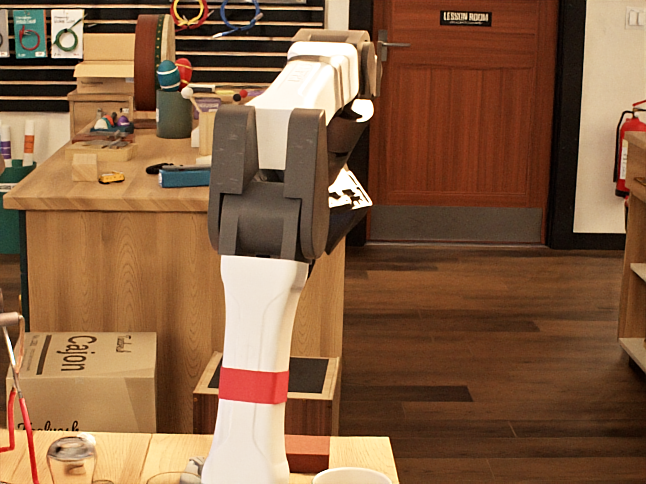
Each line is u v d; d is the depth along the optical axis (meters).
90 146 3.445
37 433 1.526
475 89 6.114
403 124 6.147
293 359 2.858
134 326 2.994
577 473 3.411
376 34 6.027
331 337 3.013
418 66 6.075
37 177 3.129
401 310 5.045
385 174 6.192
